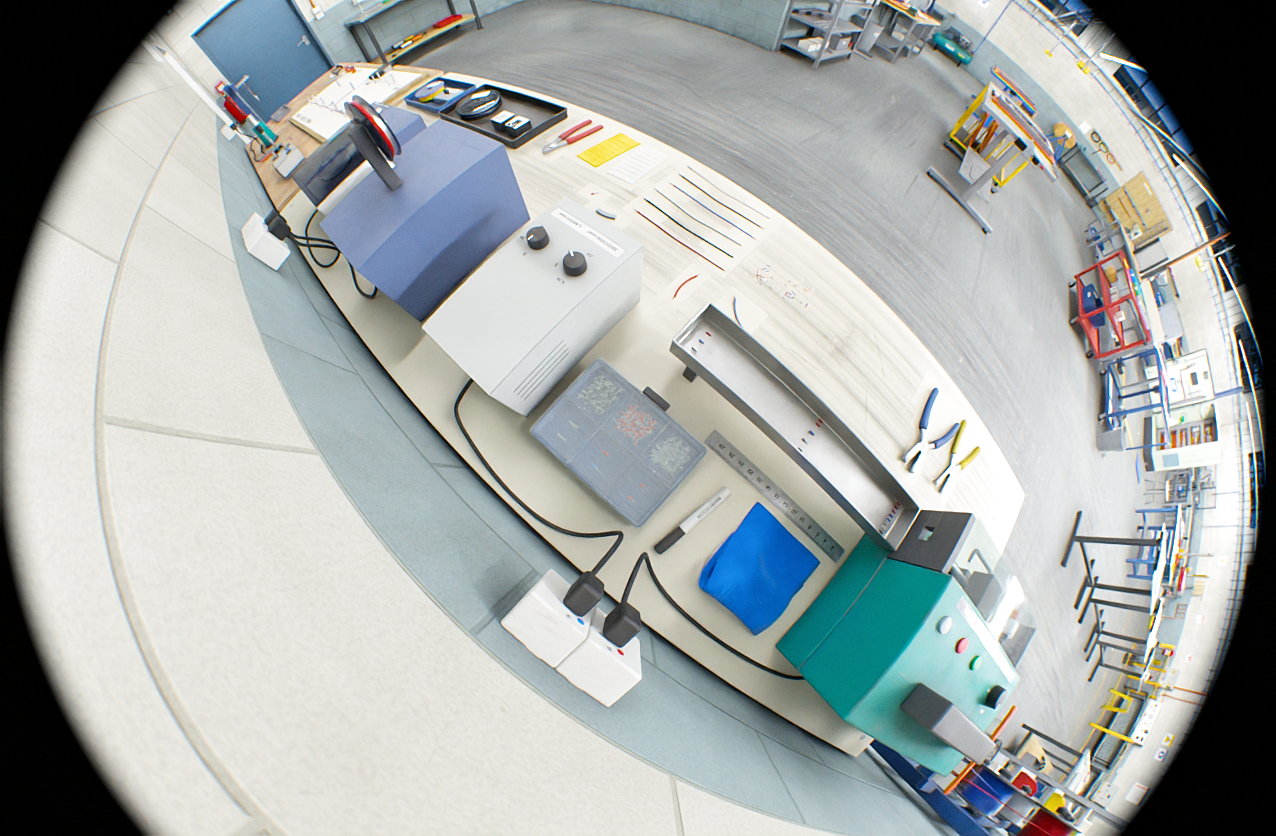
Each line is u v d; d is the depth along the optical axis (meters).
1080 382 1.532
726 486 0.530
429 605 0.211
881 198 1.642
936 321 1.536
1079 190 2.179
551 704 0.209
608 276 0.397
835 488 0.417
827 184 1.637
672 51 1.840
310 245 0.442
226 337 0.183
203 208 0.204
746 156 1.649
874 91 1.873
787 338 0.560
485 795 0.103
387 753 0.090
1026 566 1.355
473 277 0.395
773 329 0.562
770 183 1.622
